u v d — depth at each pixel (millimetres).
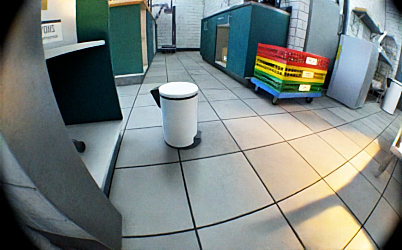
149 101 1145
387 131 916
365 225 287
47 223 150
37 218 136
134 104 1087
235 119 970
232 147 727
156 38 3964
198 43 4840
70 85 508
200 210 438
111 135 559
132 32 1252
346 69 1311
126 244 303
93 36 453
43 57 132
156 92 629
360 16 1292
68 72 478
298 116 1064
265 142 771
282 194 489
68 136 205
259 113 1065
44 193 114
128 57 1364
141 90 1359
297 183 529
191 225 390
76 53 457
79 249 231
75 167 211
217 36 2147
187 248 324
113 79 570
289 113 1103
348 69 1284
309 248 293
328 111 1206
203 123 907
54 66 437
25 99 102
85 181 235
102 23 441
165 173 564
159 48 4562
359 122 1049
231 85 1613
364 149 696
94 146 488
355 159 623
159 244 324
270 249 316
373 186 433
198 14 4320
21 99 95
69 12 289
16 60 77
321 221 366
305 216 396
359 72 1151
